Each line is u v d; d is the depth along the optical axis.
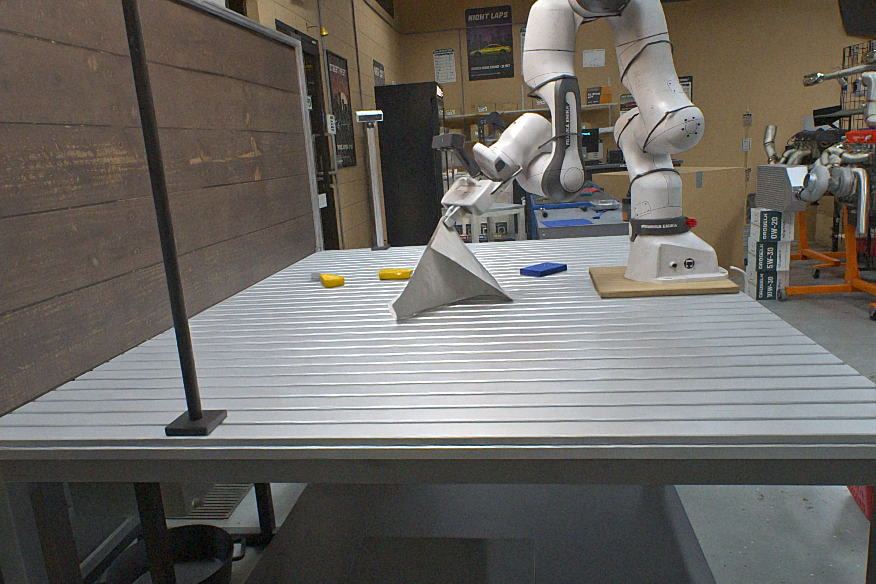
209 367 1.140
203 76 1.625
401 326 1.310
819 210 6.786
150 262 1.367
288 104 2.202
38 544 0.969
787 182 4.347
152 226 1.380
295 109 2.267
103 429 0.896
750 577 1.858
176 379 1.084
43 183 1.074
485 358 1.076
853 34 8.160
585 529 1.747
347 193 5.740
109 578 1.915
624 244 2.096
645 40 1.360
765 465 0.756
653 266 1.457
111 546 1.993
